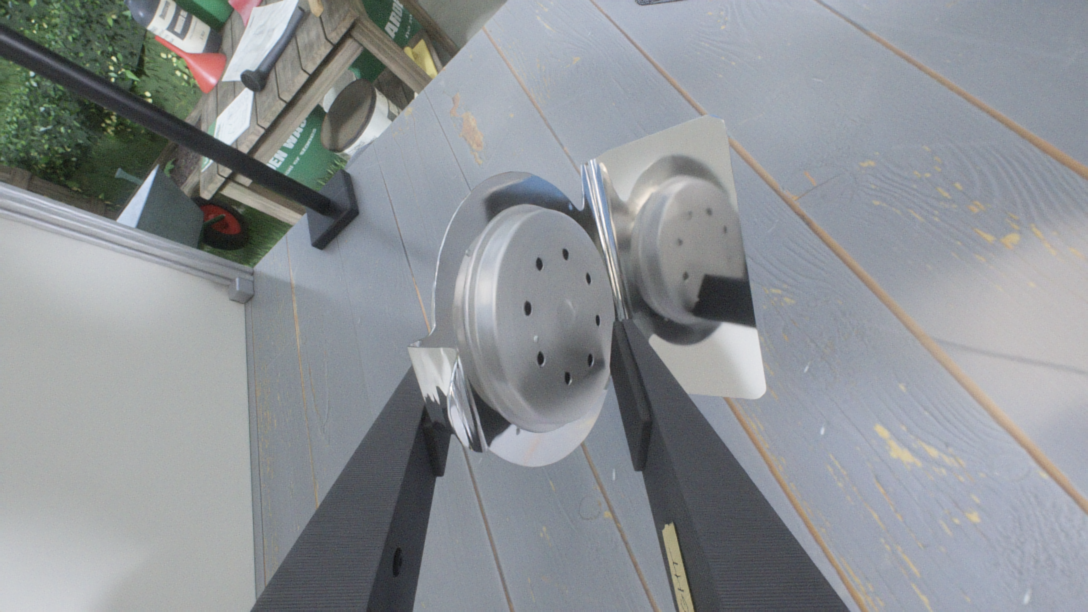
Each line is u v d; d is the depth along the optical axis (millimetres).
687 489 66
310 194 421
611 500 227
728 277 111
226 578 351
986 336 167
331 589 55
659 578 205
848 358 189
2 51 270
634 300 132
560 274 101
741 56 253
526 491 254
